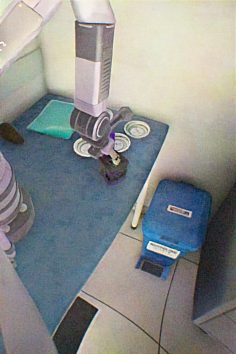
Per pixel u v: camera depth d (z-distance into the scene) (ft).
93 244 1.827
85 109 1.396
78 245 1.842
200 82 2.427
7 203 1.775
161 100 2.909
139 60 2.796
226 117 2.417
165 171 3.494
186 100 2.673
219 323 2.155
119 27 2.699
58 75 3.752
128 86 3.111
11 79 3.283
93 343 2.726
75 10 1.045
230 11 1.853
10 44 1.117
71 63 3.468
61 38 3.309
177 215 2.783
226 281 1.955
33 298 1.499
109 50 1.196
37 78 3.806
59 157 2.719
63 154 2.748
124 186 2.263
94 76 1.230
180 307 2.894
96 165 2.544
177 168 3.313
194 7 2.017
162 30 2.386
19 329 0.253
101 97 1.326
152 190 3.897
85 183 2.375
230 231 2.219
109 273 3.497
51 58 3.636
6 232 1.859
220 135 2.584
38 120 3.308
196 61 2.327
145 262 3.391
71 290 1.532
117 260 3.669
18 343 0.242
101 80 1.253
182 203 2.910
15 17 1.037
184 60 2.418
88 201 2.197
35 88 3.834
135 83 3.019
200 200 2.870
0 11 2.812
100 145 1.590
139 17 2.466
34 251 1.845
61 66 3.612
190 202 2.888
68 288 1.541
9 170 1.822
